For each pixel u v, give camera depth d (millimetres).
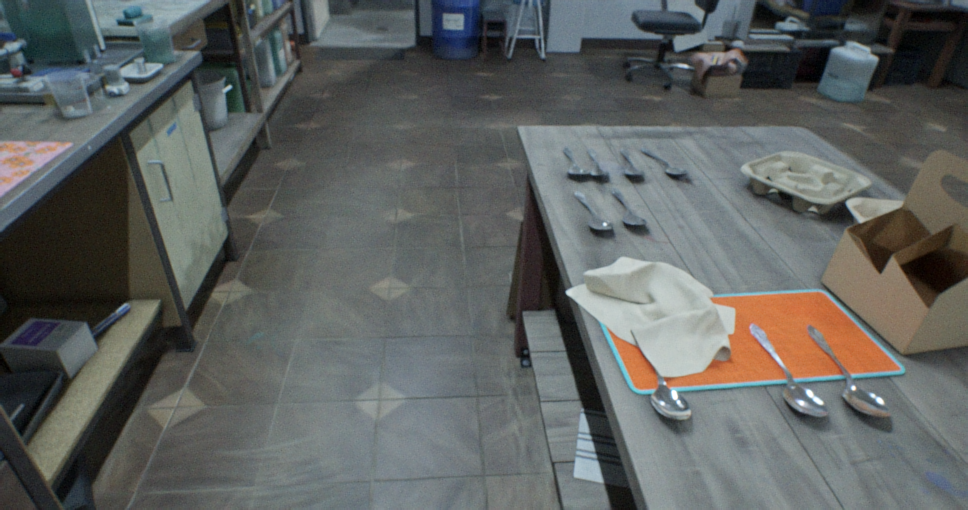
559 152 1460
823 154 1505
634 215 1184
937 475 694
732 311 936
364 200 2852
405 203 2840
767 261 1072
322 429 1688
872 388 810
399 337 2033
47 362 1492
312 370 1883
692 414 760
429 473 1577
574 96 4291
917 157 3531
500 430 1705
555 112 3991
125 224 1660
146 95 1606
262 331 2032
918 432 747
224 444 1634
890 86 4767
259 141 3415
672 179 1351
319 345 1982
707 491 665
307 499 1501
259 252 2443
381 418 1729
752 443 724
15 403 1443
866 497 666
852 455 714
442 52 4982
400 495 1519
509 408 1776
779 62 4721
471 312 2156
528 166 1423
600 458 1386
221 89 2925
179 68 1818
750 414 763
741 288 999
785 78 4546
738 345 870
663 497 657
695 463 696
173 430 1669
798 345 874
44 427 1389
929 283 1020
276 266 2362
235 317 2090
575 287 983
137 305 1778
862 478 687
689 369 822
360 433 1681
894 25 4481
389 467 1588
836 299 981
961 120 4126
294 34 4424
